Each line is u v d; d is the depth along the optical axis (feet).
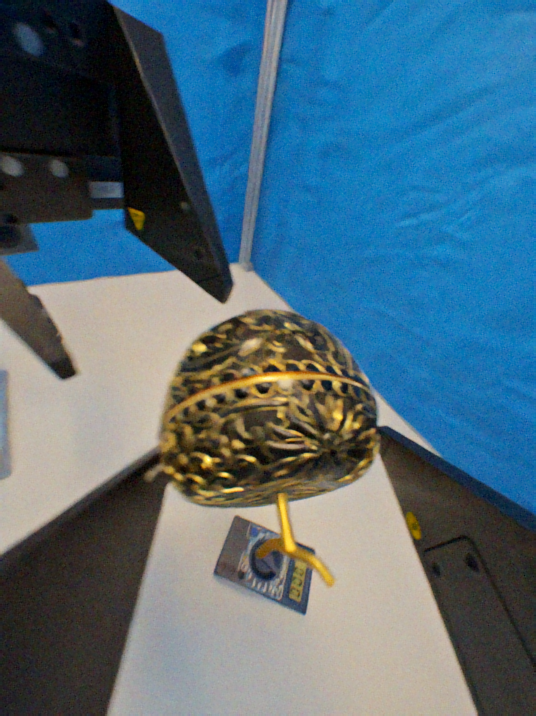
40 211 0.322
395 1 1.167
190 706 0.816
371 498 1.403
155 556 1.054
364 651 0.984
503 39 0.941
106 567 0.187
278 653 0.936
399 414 1.850
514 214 1.065
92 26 0.257
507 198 1.064
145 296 2.217
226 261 0.368
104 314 1.964
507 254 1.124
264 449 0.181
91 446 1.295
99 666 0.171
